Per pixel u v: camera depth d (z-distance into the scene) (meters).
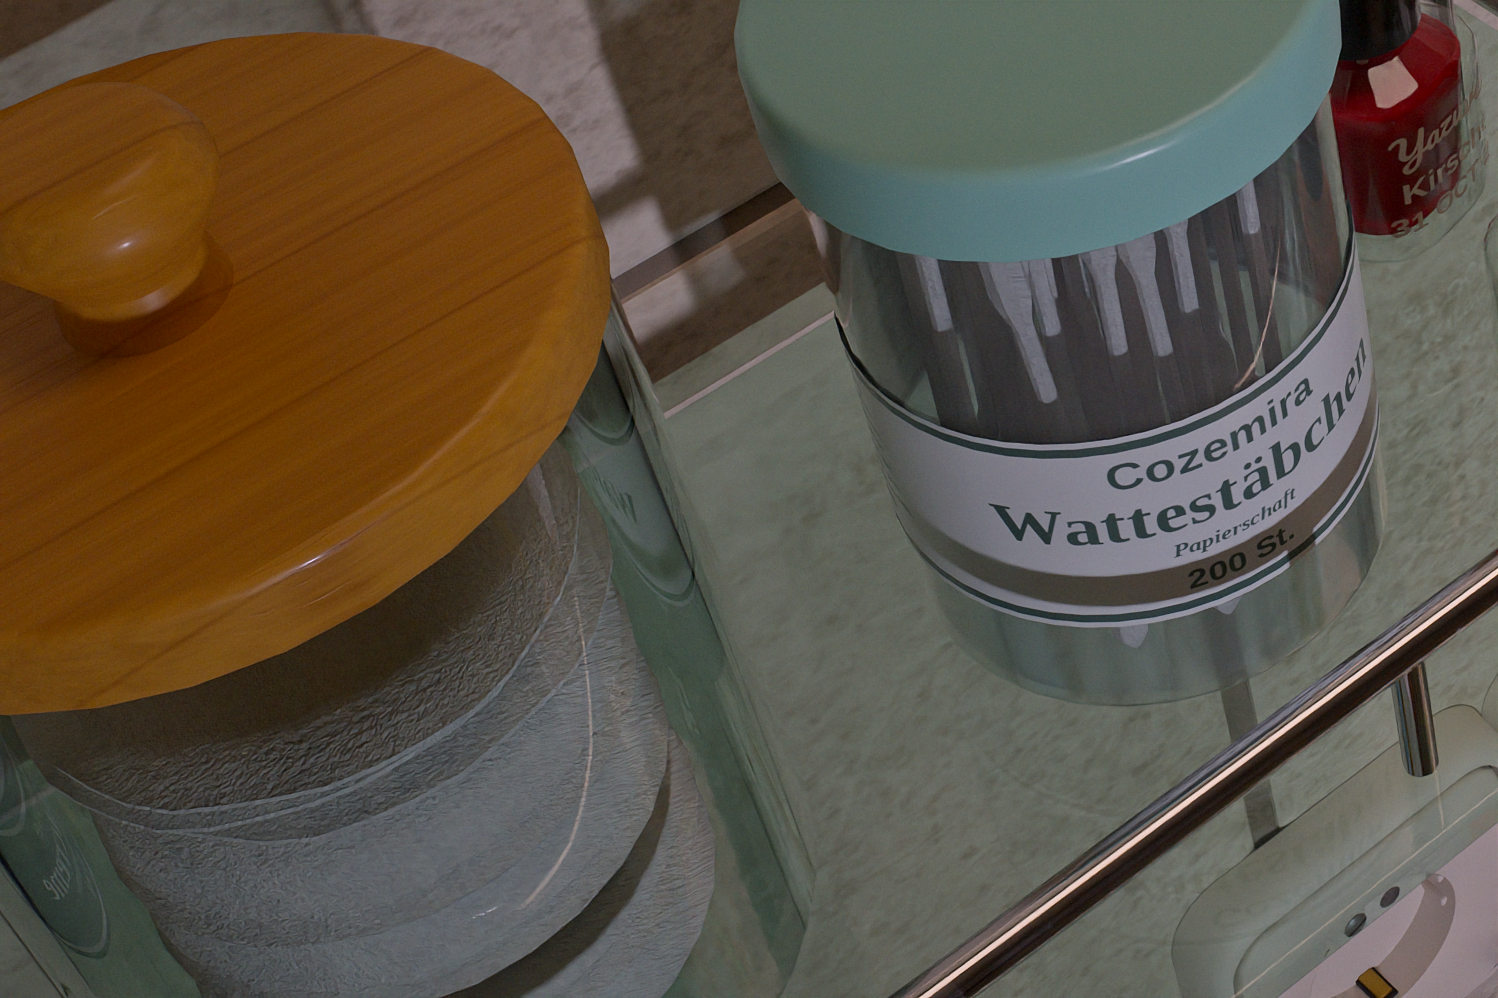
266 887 0.291
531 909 0.307
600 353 0.403
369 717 0.283
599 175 0.388
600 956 0.318
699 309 0.411
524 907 0.306
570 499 0.304
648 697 0.326
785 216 0.414
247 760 0.280
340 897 0.293
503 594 0.293
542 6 0.370
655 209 0.398
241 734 0.282
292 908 0.293
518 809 0.300
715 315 0.414
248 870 0.290
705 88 0.393
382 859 0.292
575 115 0.381
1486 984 0.665
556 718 0.302
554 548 0.299
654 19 0.382
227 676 0.288
